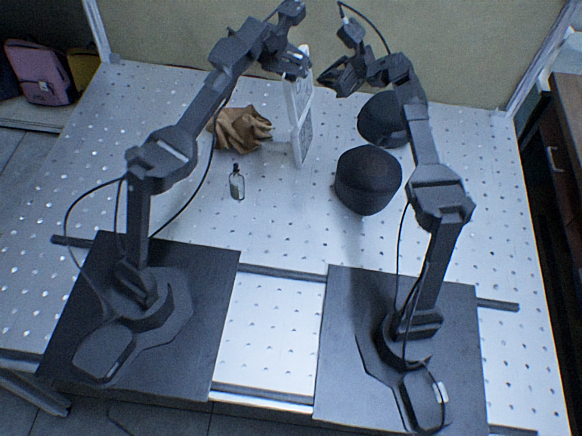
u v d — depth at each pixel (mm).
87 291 1129
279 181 1387
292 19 943
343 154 1332
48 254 1207
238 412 1686
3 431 1605
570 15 1284
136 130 1465
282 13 945
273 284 1199
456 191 833
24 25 2308
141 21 1515
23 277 1167
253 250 1251
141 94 1556
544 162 2080
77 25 2273
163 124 1486
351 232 1302
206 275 1172
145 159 819
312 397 1030
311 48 1515
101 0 1477
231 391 1026
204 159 1416
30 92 2259
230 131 1415
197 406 1688
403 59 932
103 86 1566
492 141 1534
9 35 2368
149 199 851
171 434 1632
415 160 875
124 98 1540
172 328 1082
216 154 1430
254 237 1273
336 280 1186
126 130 1462
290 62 985
